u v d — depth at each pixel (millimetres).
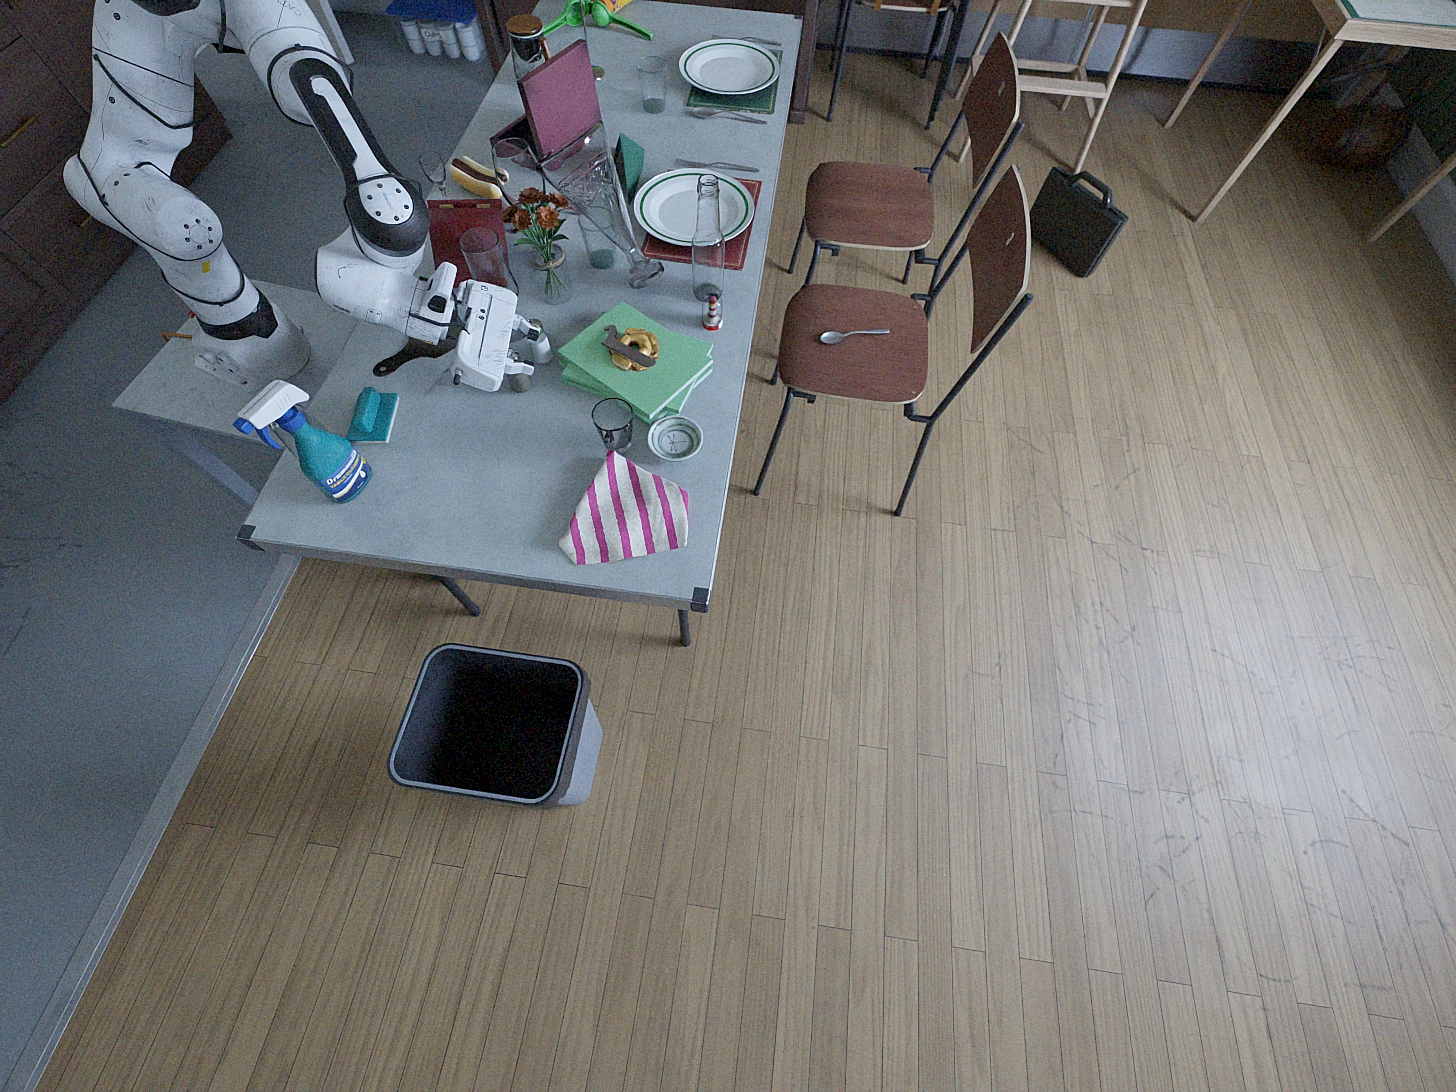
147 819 1453
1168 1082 1274
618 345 1095
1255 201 2614
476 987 1322
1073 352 2197
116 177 930
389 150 2643
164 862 1415
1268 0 2688
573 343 1126
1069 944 1381
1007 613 1739
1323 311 2320
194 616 1683
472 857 1433
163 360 1271
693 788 1512
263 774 1505
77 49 2046
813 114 2835
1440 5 1957
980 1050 1292
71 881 1394
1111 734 1593
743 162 1443
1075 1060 1287
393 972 1330
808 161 2672
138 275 2270
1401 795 1540
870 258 2399
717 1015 1309
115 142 923
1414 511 1923
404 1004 1306
